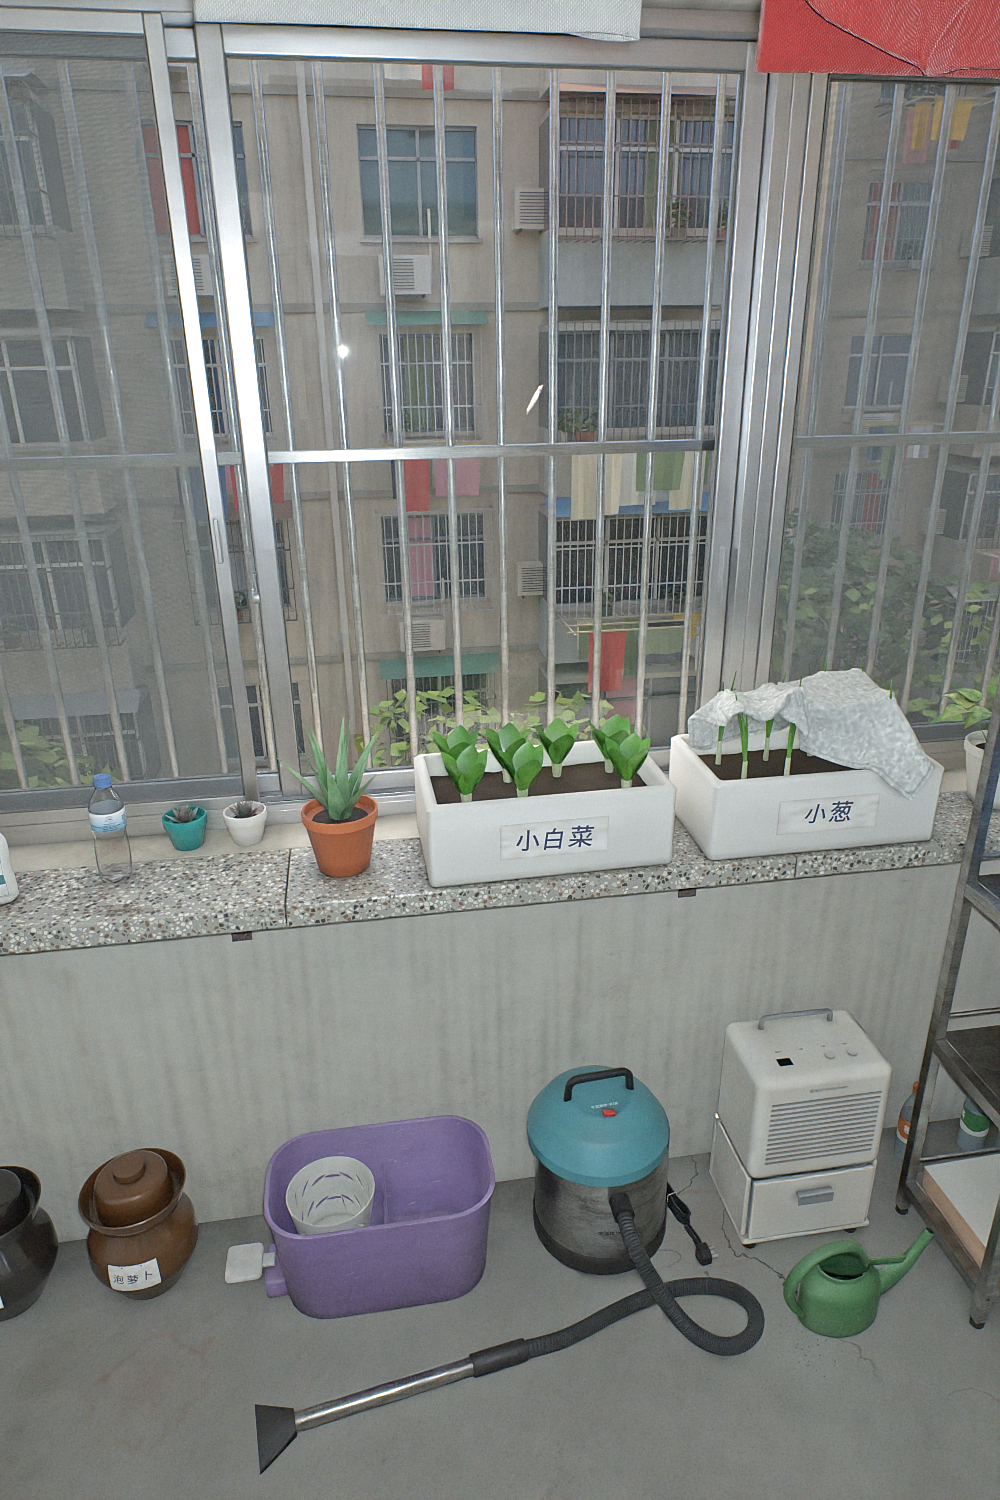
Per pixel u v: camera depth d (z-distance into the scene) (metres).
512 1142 2.262
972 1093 1.885
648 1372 1.866
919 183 1.699
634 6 0.937
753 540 1.903
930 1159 2.154
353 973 2.010
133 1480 1.698
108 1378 1.869
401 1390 1.808
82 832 1.910
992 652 2.088
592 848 1.749
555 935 2.056
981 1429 1.759
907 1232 2.154
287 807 1.961
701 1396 1.821
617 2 0.928
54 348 1.582
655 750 2.091
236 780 1.922
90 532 1.700
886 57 0.994
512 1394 1.830
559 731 1.881
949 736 2.155
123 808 1.722
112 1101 2.036
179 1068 2.032
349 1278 1.926
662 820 1.754
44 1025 1.940
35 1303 2.020
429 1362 1.890
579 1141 1.929
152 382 1.624
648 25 1.541
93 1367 1.889
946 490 1.928
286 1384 1.853
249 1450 1.742
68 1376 1.873
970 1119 2.329
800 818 1.796
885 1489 1.668
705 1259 2.065
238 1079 2.067
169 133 1.491
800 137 1.639
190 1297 2.028
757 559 1.918
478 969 2.057
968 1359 1.881
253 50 1.498
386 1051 2.101
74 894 1.722
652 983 2.147
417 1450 1.738
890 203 1.703
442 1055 2.130
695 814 1.856
